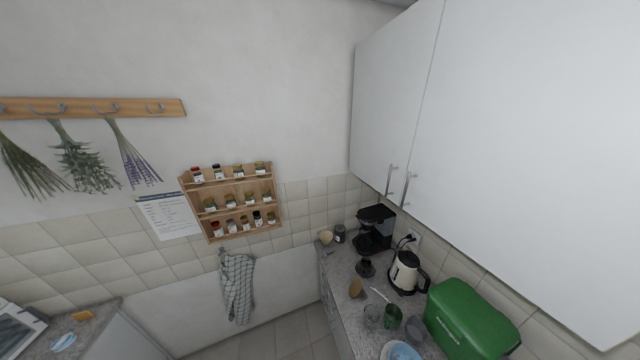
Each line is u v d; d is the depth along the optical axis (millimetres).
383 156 717
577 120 253
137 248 828
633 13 205
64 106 545
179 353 1241
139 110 615
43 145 576
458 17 379
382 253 1151
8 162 508
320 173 1039
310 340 1358
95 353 781
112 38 536
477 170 390
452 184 451
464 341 568
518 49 299
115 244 785
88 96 568
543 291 317
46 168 557
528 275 334
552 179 285
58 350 693
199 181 746
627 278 235
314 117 881
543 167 293
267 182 929
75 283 791
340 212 1248
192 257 957
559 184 279
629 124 217
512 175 333
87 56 533
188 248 926
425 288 812
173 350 1206
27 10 464
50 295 774
